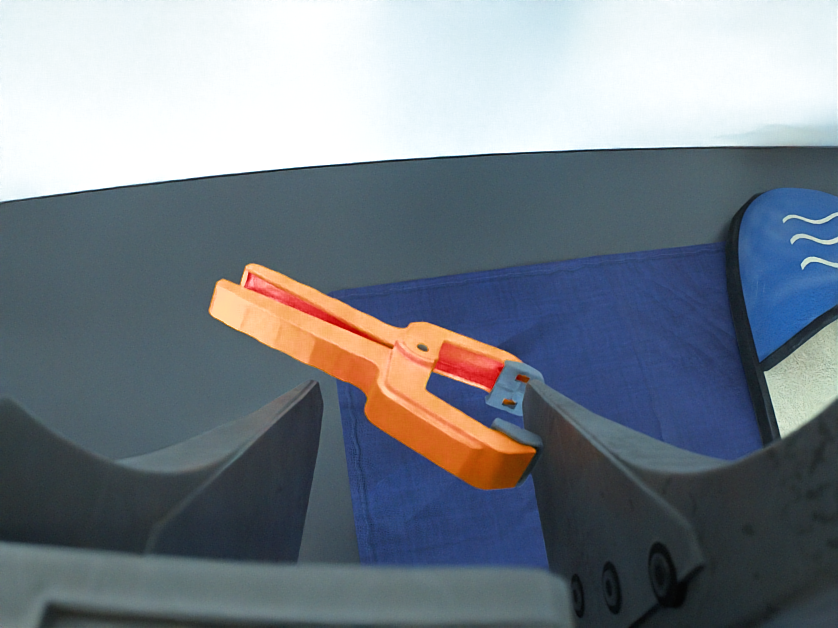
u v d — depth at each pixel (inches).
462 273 14.05
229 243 14.11
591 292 13.95
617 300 13.83
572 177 15.59
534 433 5.21
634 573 3.06
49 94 11.70
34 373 12.33
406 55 12.45
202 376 12.56
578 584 4.10
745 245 13.71
